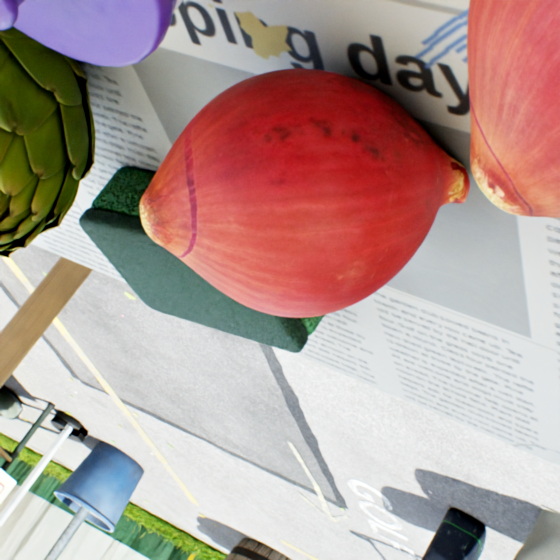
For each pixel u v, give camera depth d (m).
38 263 3.169
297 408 2.950
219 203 0.284
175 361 3.220
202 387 3.285
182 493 4.753
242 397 3.146
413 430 2.606
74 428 4.716
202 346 2.968
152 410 3.852
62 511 6.064
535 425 0.447
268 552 4.616
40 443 5.710
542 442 0.457
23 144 0.357
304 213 0.279
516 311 0.380
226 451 3.748
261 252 0.284
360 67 0.315
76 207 0.533
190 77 0.373
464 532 2.852
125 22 0.257
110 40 0.268
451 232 0.361
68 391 4.343
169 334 3.042
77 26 0.271
